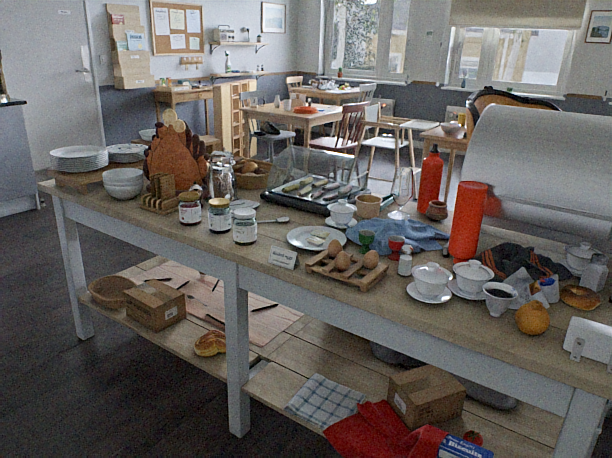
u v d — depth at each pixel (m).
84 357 2.126
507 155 1.219
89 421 1.777
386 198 1.866
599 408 0.949
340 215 1.562
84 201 1.792
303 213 1.722
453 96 6.045
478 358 1.087
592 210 1.119
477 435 1.407
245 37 6.175
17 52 3.952
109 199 1.800
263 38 6.467
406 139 6.575
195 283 2.303
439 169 1.692
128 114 5.002
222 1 5.702
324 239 1.483
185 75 5.508
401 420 1.514
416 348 1.177
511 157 1.213
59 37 4.208
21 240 3.280
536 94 5.586
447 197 4.305
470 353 1.095
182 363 2.111
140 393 1.926
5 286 2.687
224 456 1.650
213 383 1.997
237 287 1.490
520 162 1.200
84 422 1.771
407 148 6.463
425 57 6.100
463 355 1.107
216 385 1.986
